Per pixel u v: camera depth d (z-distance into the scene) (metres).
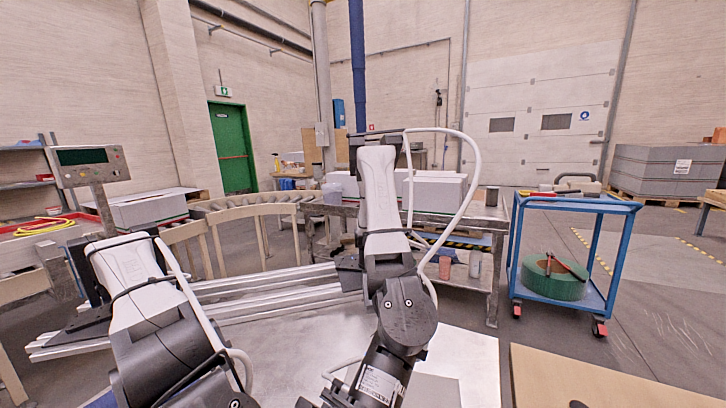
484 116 5.737
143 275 0.287
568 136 5.165
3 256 1.120
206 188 4.354
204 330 0.238
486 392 0.417
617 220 3.452
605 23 4.597
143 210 1.691
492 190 1.936
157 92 4.005
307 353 0.510
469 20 5.484
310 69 7.309
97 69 3.380
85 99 3.300
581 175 1.656
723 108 4.237
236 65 5.200
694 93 4.336
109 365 1.512
